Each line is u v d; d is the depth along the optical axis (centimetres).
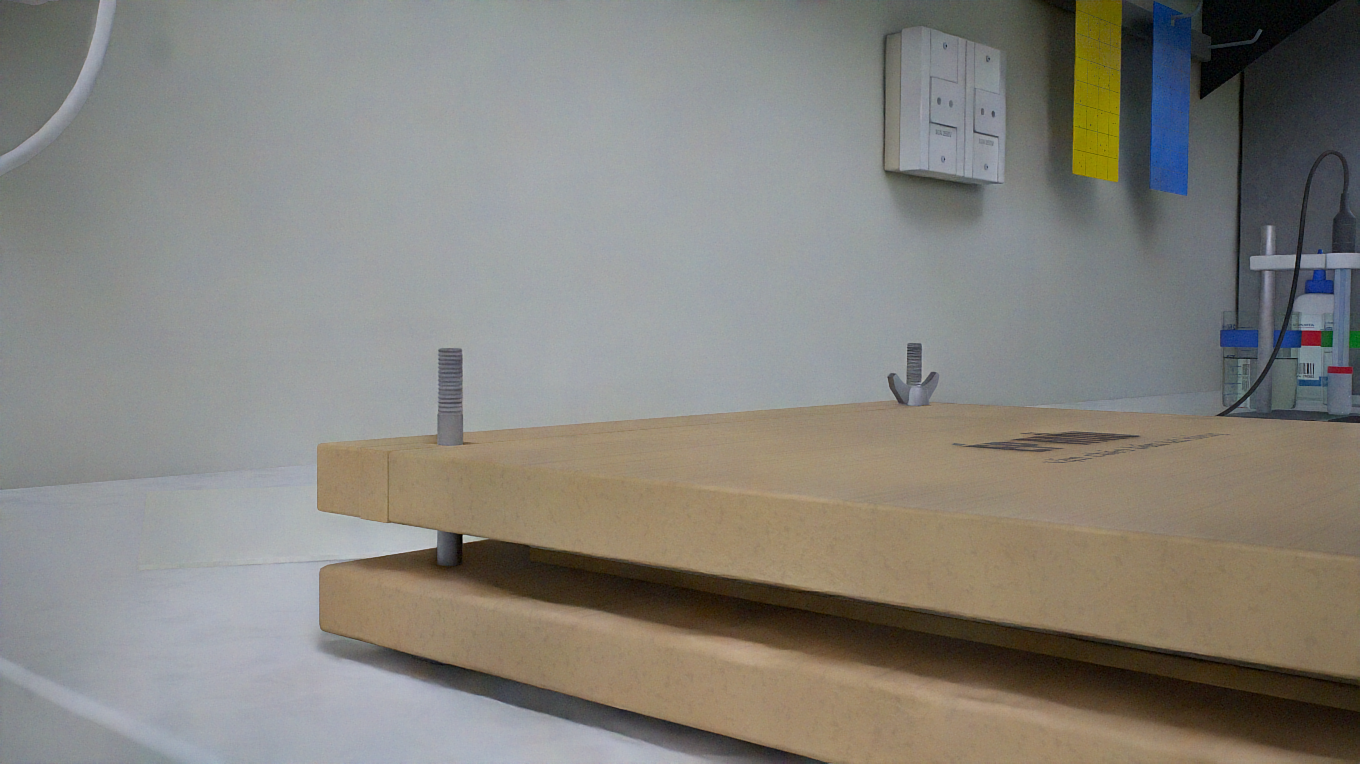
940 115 112.4
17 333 62.2
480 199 82.0
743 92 100.1
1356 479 25.1
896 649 23.3
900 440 32.8
